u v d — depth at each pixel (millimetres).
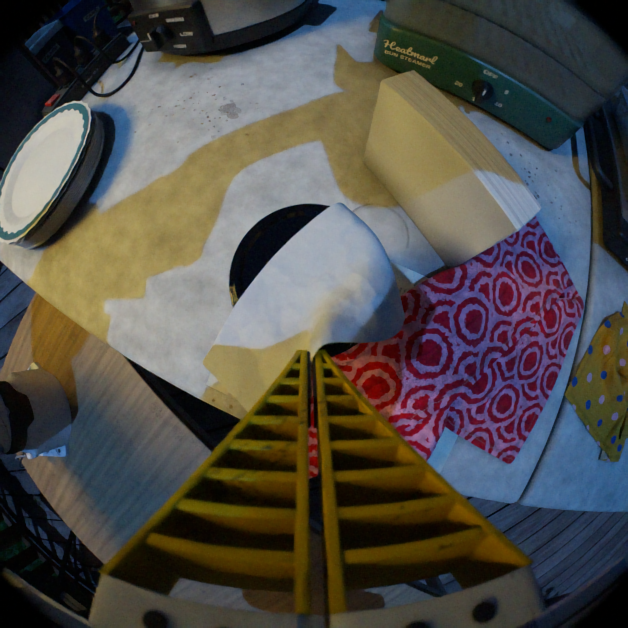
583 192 299
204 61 326
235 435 73
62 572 555
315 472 256
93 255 298
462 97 299
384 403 257
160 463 391
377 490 62
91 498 382
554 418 273
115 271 296
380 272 156
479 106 298
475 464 271
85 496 383
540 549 902
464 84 274
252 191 301
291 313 156
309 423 96
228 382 152
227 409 282
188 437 395
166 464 391
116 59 339
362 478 60
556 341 270
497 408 271
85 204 306
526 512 935
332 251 159
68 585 532
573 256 290
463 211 209
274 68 320
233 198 301
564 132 246
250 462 71
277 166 303
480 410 268
